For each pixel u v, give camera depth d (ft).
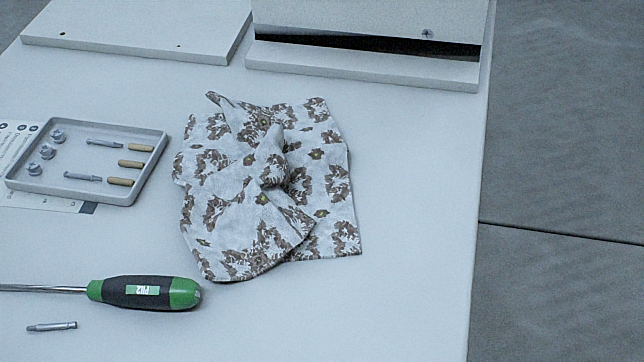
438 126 2.676
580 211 5.077
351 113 2.748
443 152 2.570
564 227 4.972
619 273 4.668
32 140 2.605
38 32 3.140
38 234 2.339
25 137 2.697
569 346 4.284
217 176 2.408
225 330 2.047
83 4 3.304
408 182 2.464
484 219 5.048
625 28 6.760
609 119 5.801
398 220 2.336
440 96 2.808
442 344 1.992
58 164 2.567
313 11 2.878
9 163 2.593
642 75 6.218
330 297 2.120
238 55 3.057
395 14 2.804
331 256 2.224
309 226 2.256
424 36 2.843
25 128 2.736
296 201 2.392
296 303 2.108
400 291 2.128
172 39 3.068
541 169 5.401
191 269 2.213
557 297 4.544
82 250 2.283
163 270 2.213
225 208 2.304
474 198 2.398
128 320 2.082
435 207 2.374
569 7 7.063
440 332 2.020
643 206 5.094
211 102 2.824
